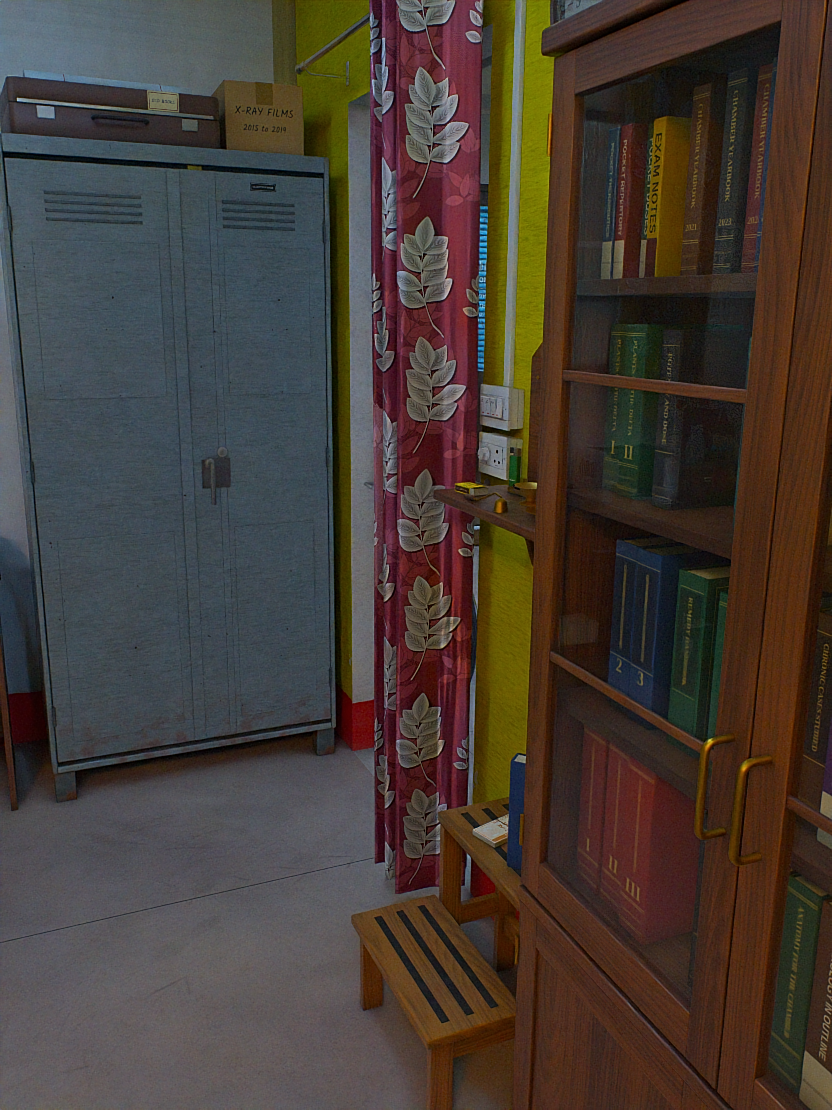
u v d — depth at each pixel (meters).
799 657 0.927
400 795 2.305
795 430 0.905
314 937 2.340
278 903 2.472
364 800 2.993
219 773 3.158
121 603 2.889
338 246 3.005
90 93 2.603
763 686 0.974
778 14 0.881
